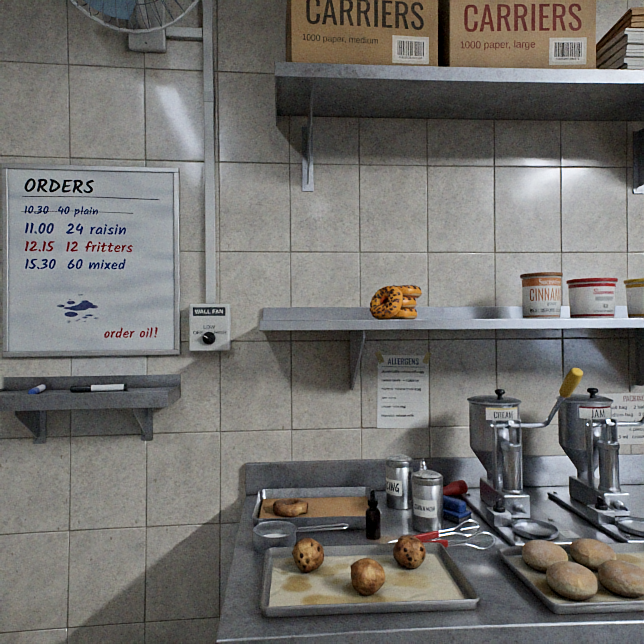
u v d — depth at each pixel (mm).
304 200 1521
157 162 1490
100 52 1482
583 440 1342
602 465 1290
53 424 1456
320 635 810
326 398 1517
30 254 1447
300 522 1201
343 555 1074
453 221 1556
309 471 1486
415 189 1548
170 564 1475
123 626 1463
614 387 1587
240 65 1512
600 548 1008
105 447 1466
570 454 1378
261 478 1475
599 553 999
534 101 1446
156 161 1489
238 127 1509
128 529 1467
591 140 1593
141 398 1309
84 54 1478
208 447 1488
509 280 1566
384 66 1239
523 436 1562
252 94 1514
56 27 1474
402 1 1271
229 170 1505
